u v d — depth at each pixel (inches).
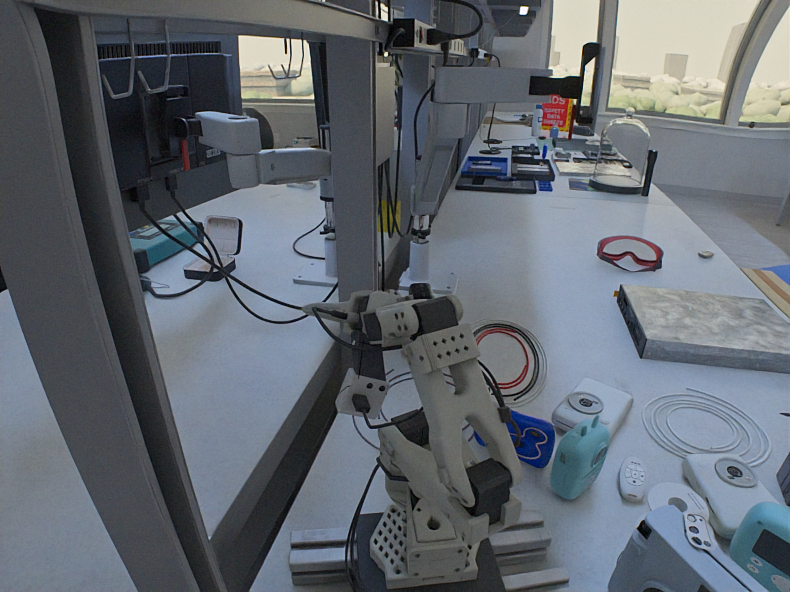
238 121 25.71
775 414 27.54
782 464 22.75
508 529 19.92
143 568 14.68
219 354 34.42
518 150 108.43
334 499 22.98
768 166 191.61
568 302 41.74
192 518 14.59
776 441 25.48
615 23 190.20
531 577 17.53
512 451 14.24
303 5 17.78
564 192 76.87
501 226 61.13
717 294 39.23
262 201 72.34
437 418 13.86
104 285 11.53
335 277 45.47
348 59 27.99
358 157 30.38
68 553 19.55
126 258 10.75
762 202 198.15
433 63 210.17
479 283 45.37
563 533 21.04
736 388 30.08
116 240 10.47
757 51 177.60
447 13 65.00
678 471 23.94
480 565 17.89
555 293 43.36
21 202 9.12
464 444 16.57
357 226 32.47
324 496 23.14
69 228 9.08
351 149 30.27
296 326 38.00
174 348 35.16
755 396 29.20
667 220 63.73
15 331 37.07
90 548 19.84
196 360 33.74
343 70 28.33
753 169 193.73
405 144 51.75
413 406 29.13
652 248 47.17
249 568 41.04
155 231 52.22
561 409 26.90
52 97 8.16
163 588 14.98
